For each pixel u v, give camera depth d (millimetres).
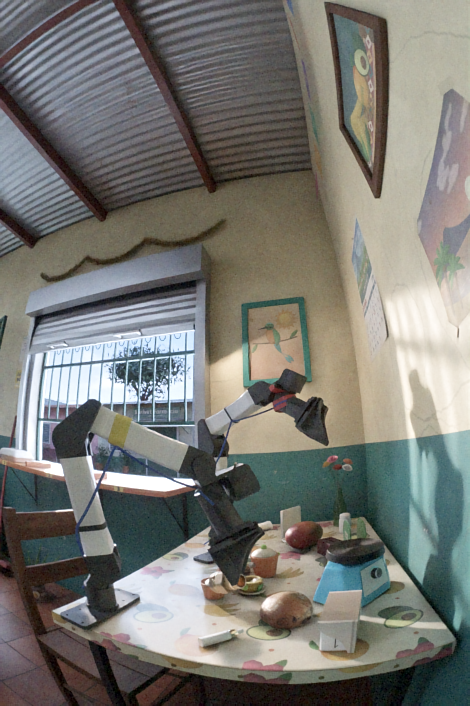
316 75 841
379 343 908
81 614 324
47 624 786
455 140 245
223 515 498
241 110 1504
